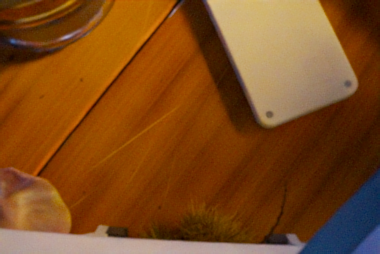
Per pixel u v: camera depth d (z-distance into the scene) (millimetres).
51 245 204
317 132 304
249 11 307
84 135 303
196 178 298
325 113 306
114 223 293
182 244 215
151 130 304
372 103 308
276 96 297
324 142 303
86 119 305
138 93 308
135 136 303
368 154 301
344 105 307
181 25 317
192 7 320
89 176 298
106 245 209
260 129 304
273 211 294
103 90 311
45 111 306
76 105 307
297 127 305
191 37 315
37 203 261
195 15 318
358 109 307
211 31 316
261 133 304
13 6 233
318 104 296
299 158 301
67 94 308
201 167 299
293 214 294
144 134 303
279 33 305
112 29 317
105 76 310
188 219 269
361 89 310
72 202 295
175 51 314
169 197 296
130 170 299
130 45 314
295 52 302
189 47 314
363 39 316
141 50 314
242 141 303
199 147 302
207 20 318
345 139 303
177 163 300
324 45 304
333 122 305
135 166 299
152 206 295
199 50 314
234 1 309
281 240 257
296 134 304
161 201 295
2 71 311
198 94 308
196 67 312
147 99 307
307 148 302
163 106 307
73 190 296
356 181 298
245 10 308
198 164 300
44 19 249
